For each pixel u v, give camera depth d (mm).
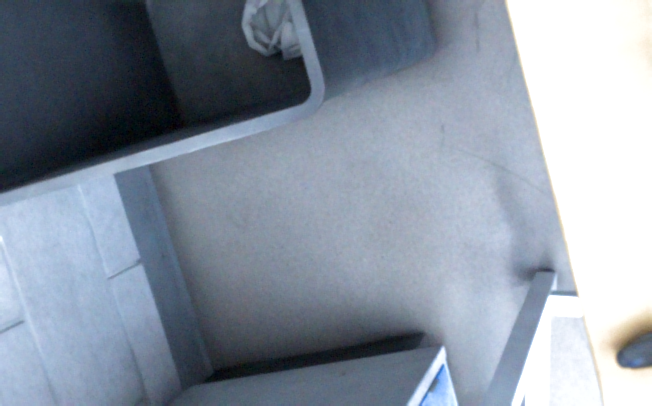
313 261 1460
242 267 1510
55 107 1193
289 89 1391
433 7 1287
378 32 970
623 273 412
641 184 399
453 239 1366
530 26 398
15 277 1186
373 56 927
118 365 1350
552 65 399
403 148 1357
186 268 1550
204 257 1532
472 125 1311
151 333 1446
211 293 1545
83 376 1271
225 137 775
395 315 1433
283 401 1273
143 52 1407
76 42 1260
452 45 1291
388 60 989
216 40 1414
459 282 1381
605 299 418
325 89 734
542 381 1235
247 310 1529
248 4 1337
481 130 1308
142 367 1405
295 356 1508
